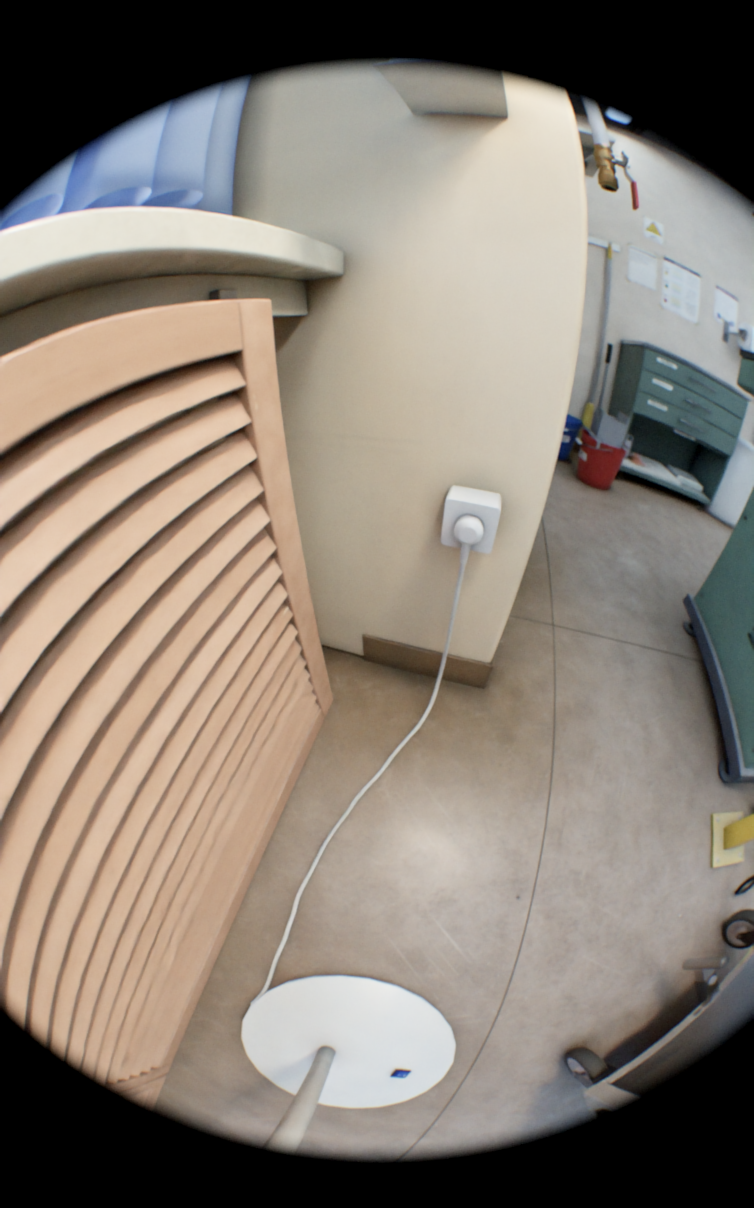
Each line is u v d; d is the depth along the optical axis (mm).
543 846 489
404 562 573
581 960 305
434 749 647
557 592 970
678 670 743
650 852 431
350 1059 181
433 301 282
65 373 85
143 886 190
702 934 237
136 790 200
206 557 250
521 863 472
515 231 186
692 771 533
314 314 322
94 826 151
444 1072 157
